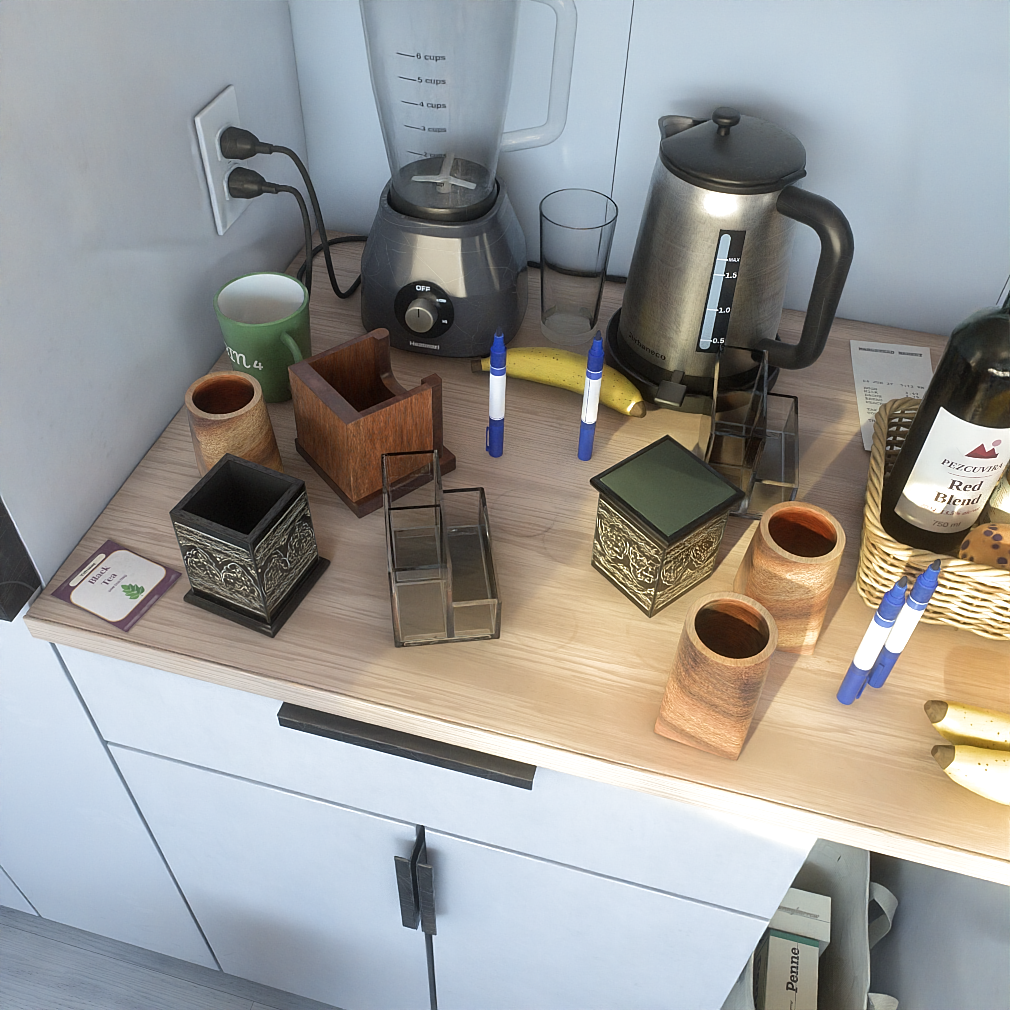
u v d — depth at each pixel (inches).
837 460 35.90
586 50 37.04
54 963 57.88
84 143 28.48
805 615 28.62
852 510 34.19
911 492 31.16
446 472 34.75
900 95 35.30
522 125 39.76
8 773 41.18
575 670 29.34
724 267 33.57
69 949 58.44
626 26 36.07
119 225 30.92
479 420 36.85
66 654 32.23
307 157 43.36
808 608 28.40
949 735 27.25
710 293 34.26
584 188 40.98
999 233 37.83
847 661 29.83
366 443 31.61
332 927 44.15
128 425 33.78
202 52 33.46
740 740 26.75
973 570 27.94
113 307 31.52
